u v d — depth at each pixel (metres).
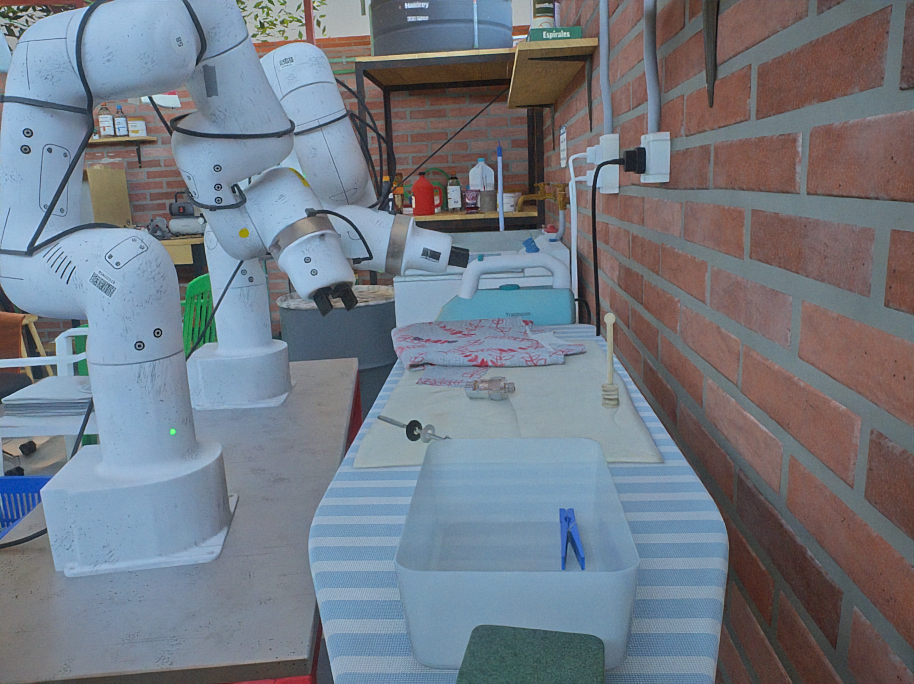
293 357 2.449
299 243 0.754
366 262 0.867
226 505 0.645
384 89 4.469
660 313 1.139
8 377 2.851
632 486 0.606
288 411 0.985
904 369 0.453
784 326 0.645
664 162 1.047
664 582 0.461
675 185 1.017
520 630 0.366
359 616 0.441
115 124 4.650
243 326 1.011
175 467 0.601
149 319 0.573
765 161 0.674
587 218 2.024
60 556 0.583
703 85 0.873
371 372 2.426
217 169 0.707
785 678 0.660
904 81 0.437
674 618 0.423
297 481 0.747
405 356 1.013
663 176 1.051
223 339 1.020
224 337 1.018
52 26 0.590
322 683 1.148
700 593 0.447
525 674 0.333
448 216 3.705
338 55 4.461
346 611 0.446
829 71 0.540
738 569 0.791
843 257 0.530
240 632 0.494
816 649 0.593
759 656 0.728
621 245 1.483
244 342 1.016
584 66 1.973
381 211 0.874
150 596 0.543
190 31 0.606
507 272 2.094
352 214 0.857
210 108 0.686
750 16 0.698
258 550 0.607
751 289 0.727
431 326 1.208
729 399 0.807
